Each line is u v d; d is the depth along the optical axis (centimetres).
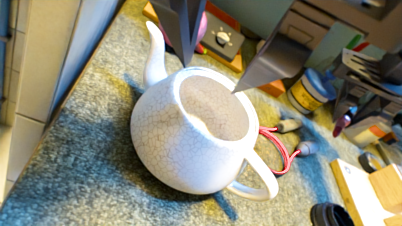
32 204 18.2
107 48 32.2
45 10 17.8
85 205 20.0
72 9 17.7
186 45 17.5
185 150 20.7
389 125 58.6
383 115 38.0
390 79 35.4
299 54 11.9
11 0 62.9
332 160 48.7
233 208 28.2
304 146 41.4
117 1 37.3
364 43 58.4
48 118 26.0
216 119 32.1
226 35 44.7
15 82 81.3
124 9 39.7
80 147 22.6
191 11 16.8
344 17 10.3
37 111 25.0
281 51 12.0
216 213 26.5
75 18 18.3
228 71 46.7
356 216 39.4
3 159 89.2
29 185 18.8
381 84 34.7
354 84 37.4
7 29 67.5
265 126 42.4
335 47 71.1
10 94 85.0
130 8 40.8
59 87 23.2
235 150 21.6
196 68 25.6
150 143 21.6
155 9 14.9
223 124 31.8
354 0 10.1
